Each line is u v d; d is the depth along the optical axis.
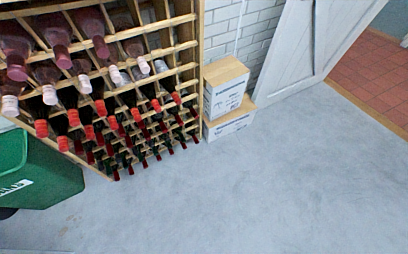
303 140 1.423
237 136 1.442
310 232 1.077
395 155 1.357
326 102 1.644
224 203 1.164
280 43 0.981
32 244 1.047
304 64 1.367
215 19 0.961
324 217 1.122
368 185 1.233
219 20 0.978
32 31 0.473
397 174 1.278
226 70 1.027
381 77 1.828
